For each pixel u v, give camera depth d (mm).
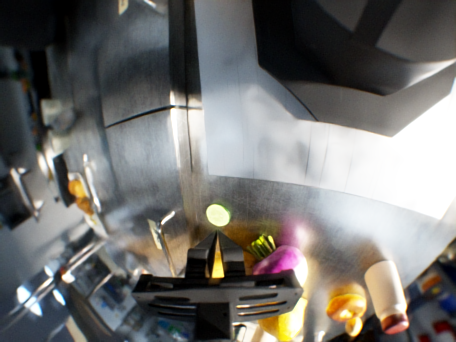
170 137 180
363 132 96
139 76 142
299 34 54
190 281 120
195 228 289
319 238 196
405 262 129
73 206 1616
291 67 90
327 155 128
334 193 156
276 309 115
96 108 251
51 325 1386
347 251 182
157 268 444
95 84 211
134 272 669
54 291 2809
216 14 79
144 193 267
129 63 133
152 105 163
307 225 195
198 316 97
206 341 73
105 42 115
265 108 132
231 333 84
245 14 71
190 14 91
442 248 80
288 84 102
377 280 143
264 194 203
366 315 217
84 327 319
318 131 120
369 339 955
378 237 146
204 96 149
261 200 210
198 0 69
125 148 228
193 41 118
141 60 127
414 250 114
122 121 214
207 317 96
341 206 159
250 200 218
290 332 196
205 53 115
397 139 76
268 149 155
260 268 189
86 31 125
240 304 109
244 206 228
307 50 67
